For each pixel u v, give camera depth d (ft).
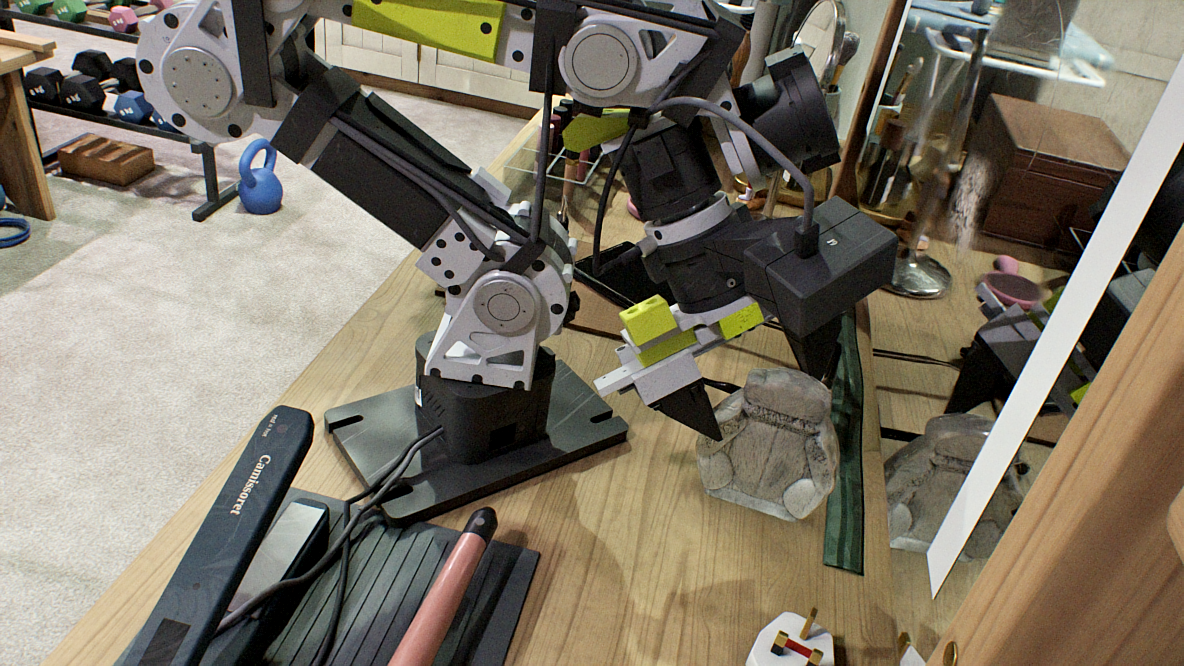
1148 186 0.942
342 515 1.903
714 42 1.486
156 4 7.520
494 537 1.922
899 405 1.786
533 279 1.827
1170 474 0.816
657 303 1.765
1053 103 1.304
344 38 10.890
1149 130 0.970
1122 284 0.952
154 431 5.463
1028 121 1.401
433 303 2.683
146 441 5.379
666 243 1.756
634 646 1.731
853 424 2.450
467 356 1.993
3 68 6.464
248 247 7.502
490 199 1.935
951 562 1.265
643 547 1.959
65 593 4.386
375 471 1.984
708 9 1.725
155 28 1.575
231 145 9.205
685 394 1.852
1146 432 0.799
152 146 8.924
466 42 1.541
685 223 1.720
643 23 1.497
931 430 1.526
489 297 1.820
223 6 1.523
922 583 1.371
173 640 1.349
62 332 6.160
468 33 1.532
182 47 1.565
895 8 3.089
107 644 1.566
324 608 1.694
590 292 2.842
